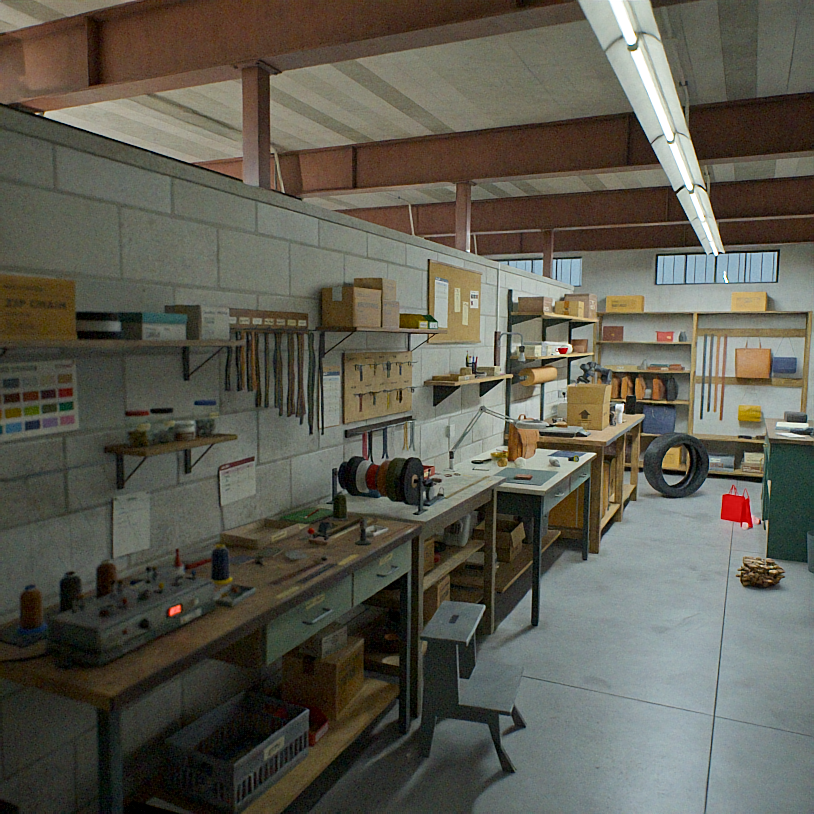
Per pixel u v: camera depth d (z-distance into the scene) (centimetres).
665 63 252.1
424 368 433.6
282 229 296.6
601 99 417.4
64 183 202.6
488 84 394.5
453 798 261.5
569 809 256.1
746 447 888.0
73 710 214.5
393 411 394.8
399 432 406.8
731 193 633.3
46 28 325.8
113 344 194.3
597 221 682.4
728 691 343.6
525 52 350.2
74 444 210.1
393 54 354.1
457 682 280.2
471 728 308.6
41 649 176.0
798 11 303.4
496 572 455.0
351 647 291.0
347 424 353.1
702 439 908.3
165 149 540.1
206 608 197.7
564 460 507.7
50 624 171.1
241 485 279.9
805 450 539.0
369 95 415.1
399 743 296.6
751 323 874.4
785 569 528.7
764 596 472.2
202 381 258.0
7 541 192.3
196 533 259.2
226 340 236.2
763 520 638.4
